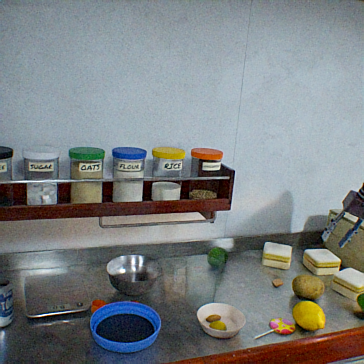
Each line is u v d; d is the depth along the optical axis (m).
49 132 1.240
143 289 1.184
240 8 1.330
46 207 1.051
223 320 1.131
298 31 1.422
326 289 1.348
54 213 1.063
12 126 1.200
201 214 1.419
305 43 1.444
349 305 1.261
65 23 1.170
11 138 1.208
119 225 1.156
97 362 0.938
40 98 1.204
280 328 1.106
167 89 1.325
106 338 1.018
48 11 1.146
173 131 1.372
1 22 1.115
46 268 1.341
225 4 1.309
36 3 1.130
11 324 1.045
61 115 1.237
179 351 0.998
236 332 1.061
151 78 1.297
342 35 1.486
